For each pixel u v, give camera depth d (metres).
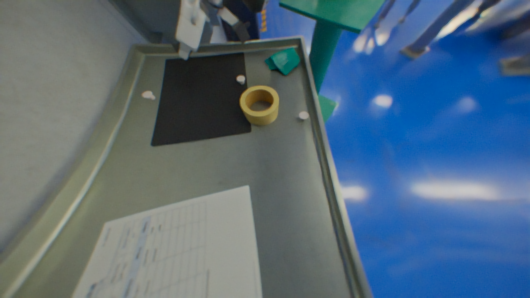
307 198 0.311
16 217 0.314
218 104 0.419
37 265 0.300
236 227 0.295
